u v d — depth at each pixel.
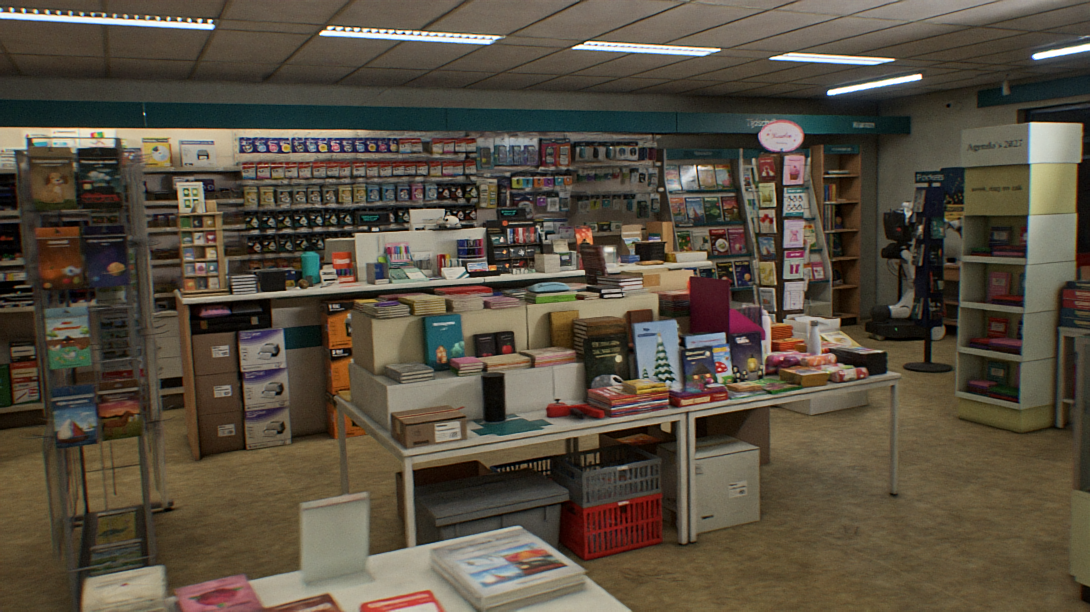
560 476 4.025
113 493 4.928
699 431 4.927
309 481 5.031
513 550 2.022
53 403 3.042
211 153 7.067
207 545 4.108
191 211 5.468
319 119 7.277
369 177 7.923
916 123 10.143
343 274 6.168
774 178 6.706
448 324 3.897
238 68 6.766
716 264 9.336
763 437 5.071
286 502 4.680
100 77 6.966
